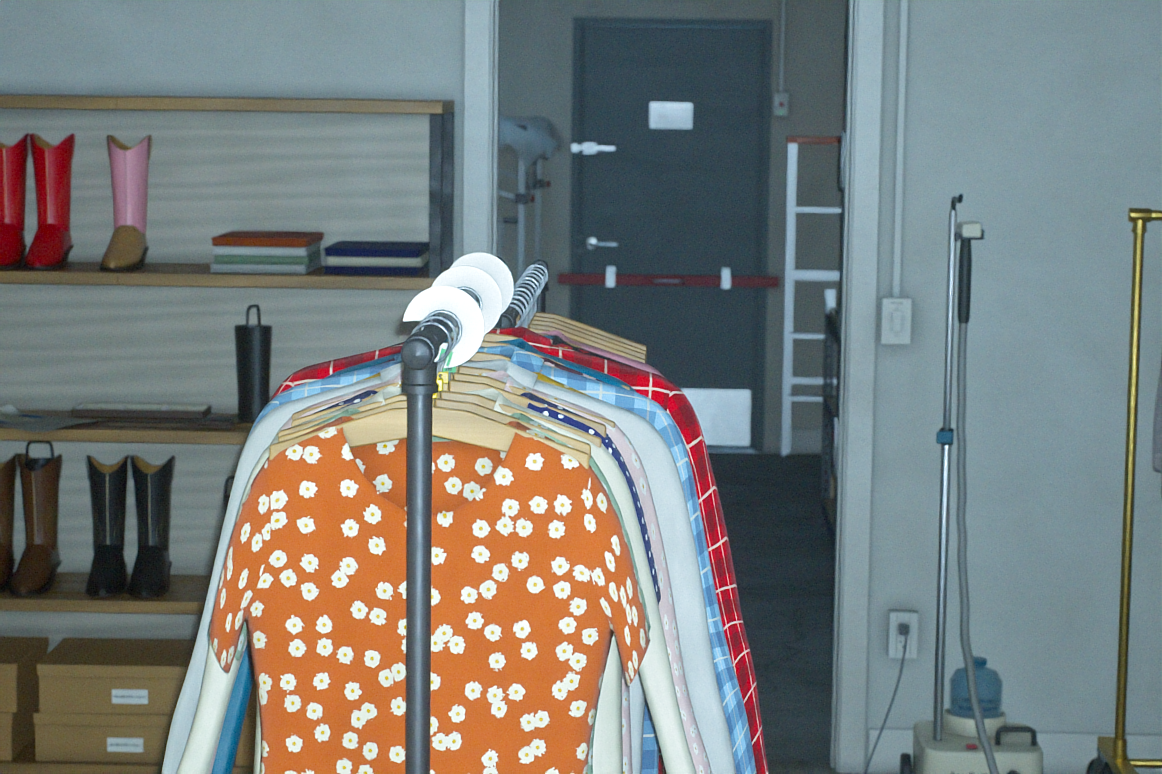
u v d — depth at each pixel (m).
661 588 3.083
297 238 6.569
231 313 6.908
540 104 12.725
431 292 2.955
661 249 12.821
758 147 12.749
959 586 6.548
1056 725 6.980
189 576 6.966
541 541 2.770
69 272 6.541
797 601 9.278
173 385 6.936
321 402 3.097
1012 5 6.764
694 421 3.553
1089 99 6.785
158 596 6.693
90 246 6.900
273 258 6.575
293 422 3.019
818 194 12.733
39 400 6.952
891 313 6.829
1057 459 6.897
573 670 2.783
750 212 12.787
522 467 2.764
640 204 12.799
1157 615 6.937
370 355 3.567
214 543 6.982
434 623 2.785
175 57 6.848
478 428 2.771
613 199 12.800
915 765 6.797
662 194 12.790
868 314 6.857
